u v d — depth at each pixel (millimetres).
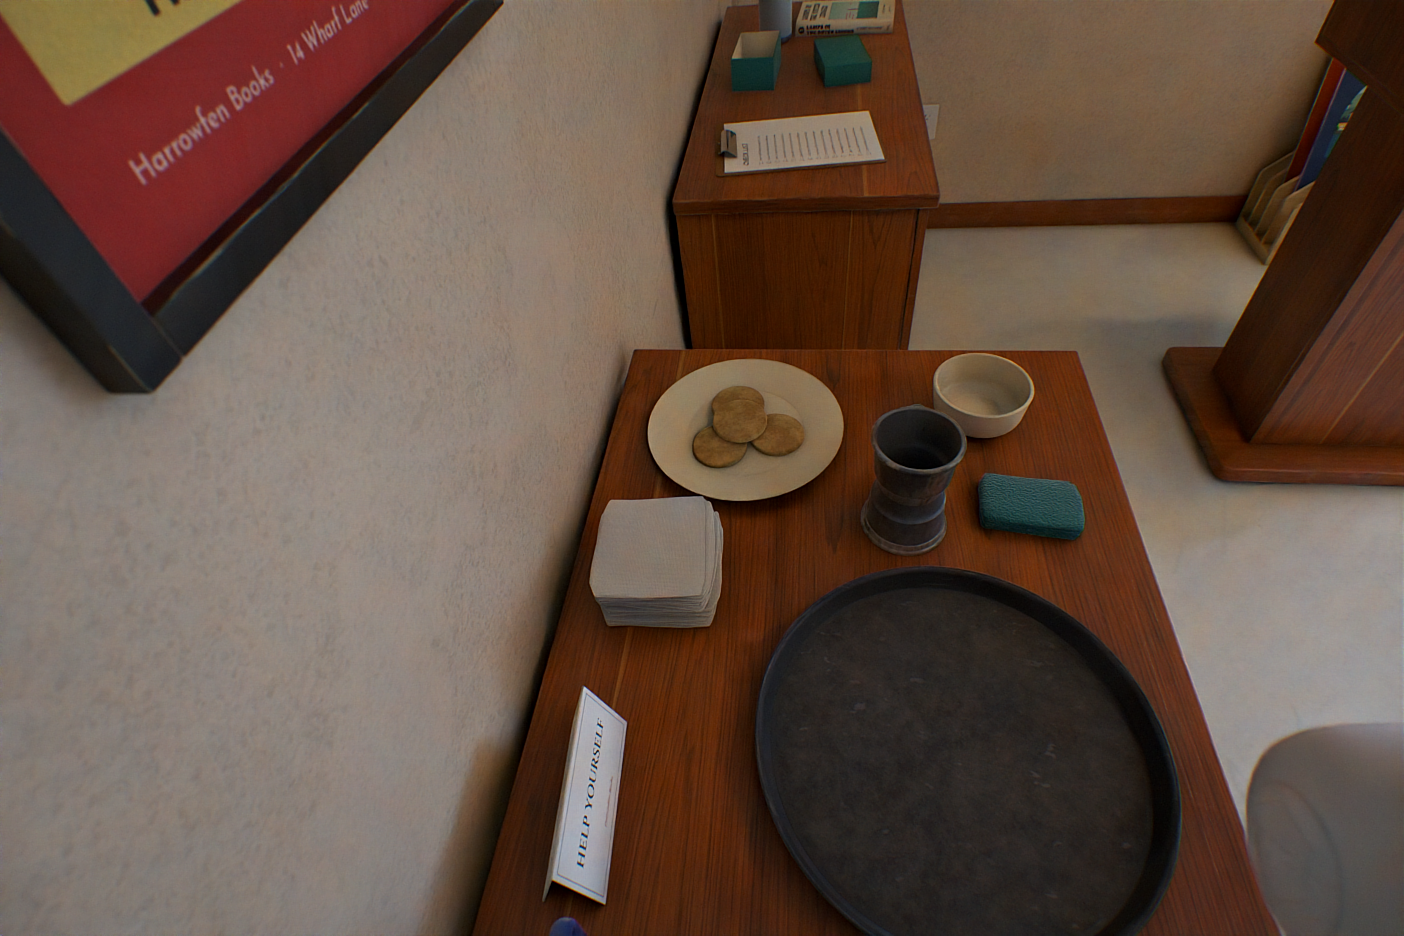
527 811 647
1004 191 2632
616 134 1010
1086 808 601
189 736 331
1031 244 2634
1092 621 715
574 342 854
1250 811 234
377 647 475
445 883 575
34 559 262
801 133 1440
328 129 392
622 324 1068
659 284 1319
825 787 632
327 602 424
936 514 761
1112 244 2585
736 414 921
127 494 298
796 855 581
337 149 389
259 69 348
